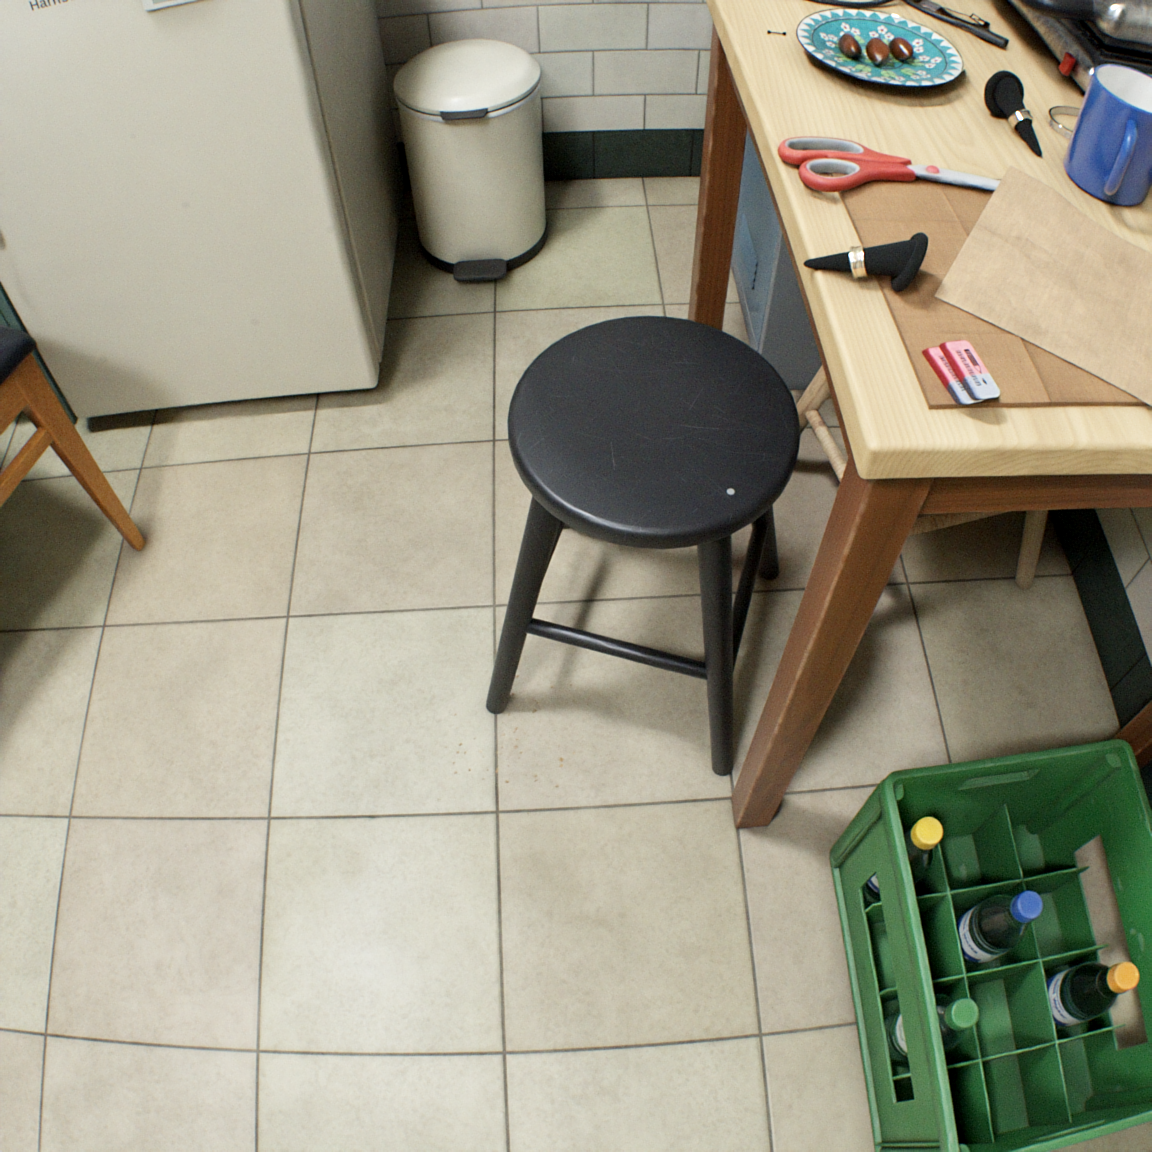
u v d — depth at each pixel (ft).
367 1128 3.248
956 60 2.455
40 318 4.254
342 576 4.522
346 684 4.227
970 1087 3.044
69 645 4.328
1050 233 2.079
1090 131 2.089
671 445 3.028
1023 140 2.339
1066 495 2.065
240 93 3.396
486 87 4.630
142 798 3.931
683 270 5.641
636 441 3.037
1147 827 2.931
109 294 4.197
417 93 4.652
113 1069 3.311
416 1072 3.368
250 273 4.209
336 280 4.305
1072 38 2.458
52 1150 3.110
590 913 3.701
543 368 3.194
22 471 3.649
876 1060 3.222
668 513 2.881
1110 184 2.045
